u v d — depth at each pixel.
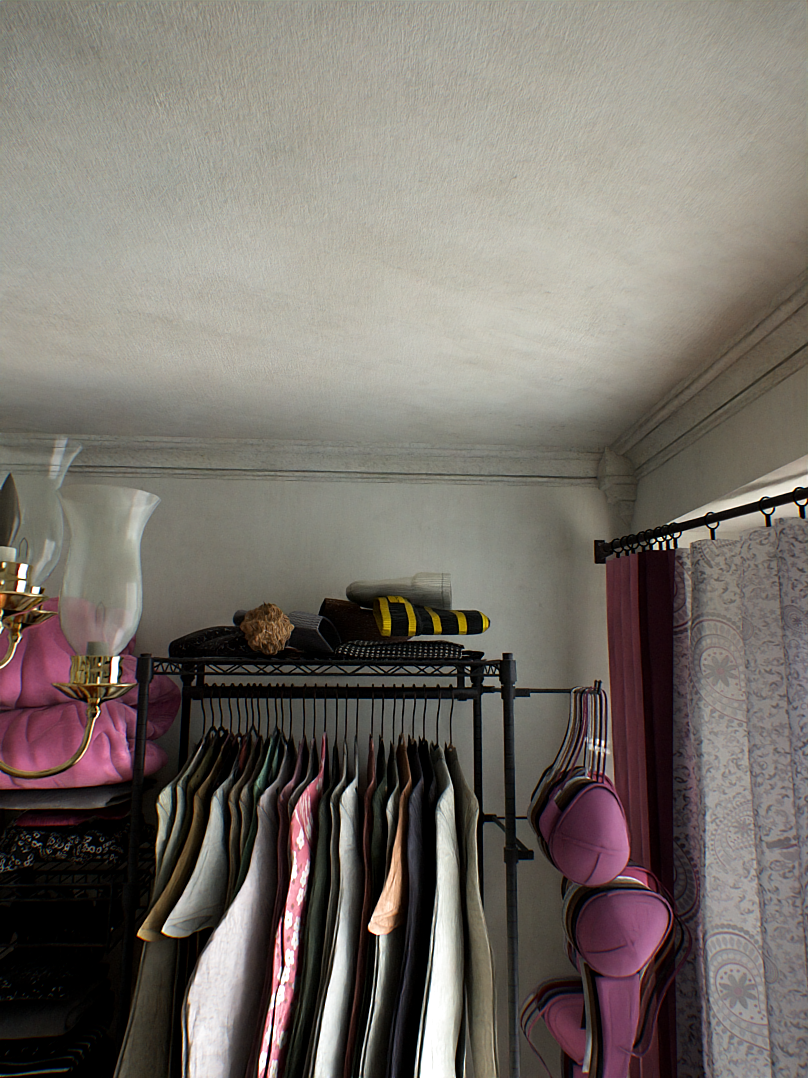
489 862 1.782
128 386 1.515
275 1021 1.204
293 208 0.936
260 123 0.793
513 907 1.333
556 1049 1.723
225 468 1.887
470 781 1.810
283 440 1.848
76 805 1.320
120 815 1.411
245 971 1.232
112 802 1.363
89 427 1.766
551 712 1.850
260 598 1.851
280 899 1.281
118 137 0.815
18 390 1.539
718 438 1.472
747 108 0.768
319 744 1.802
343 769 1.391
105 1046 1.479
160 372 1.444
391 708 1.827
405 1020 1.235
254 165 0.858
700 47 0.694
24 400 1.595
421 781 1.353
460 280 1.104
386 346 1.325
